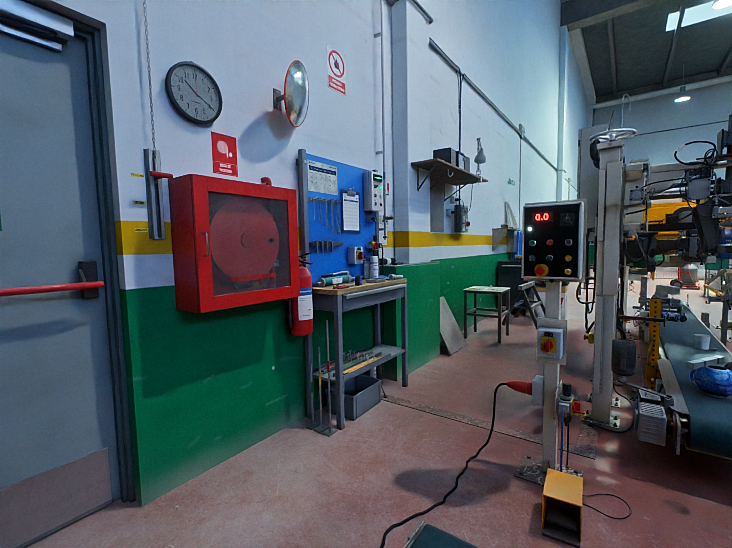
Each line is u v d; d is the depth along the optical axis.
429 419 2.415
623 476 1.789
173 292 1.734
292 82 1.990
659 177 2.110
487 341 4.317
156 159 1.630
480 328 4.989
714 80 15.289
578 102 14.614
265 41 2.119
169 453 1.743
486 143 5.434
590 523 1.495
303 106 2.160
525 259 1.697
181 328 1.771
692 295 7.540
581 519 1.377
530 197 8.001
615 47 13.305
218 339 1.935
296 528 1.501
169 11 1.677
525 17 7.115
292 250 2.054
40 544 1.446
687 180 1.947
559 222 1.602
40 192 1.425
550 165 9.897
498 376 3.171
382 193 2.934
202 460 1.883
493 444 2.098
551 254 1.630
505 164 6.303
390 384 3.040
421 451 2.042
